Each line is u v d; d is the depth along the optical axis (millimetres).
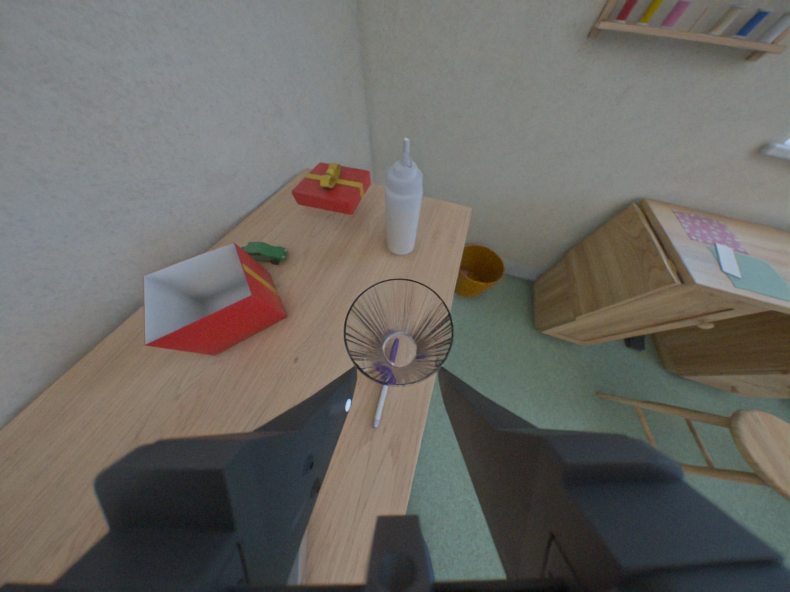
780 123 530
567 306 1004
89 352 289
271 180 518
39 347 257
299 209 489
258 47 393
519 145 778
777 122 530
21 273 230
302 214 480
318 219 473
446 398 98
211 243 427
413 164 277
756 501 837
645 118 609
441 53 635
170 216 348
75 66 222
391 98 784
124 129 270
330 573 193
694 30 462
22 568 181
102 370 277
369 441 251
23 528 195
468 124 775
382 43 659
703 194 715
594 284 851
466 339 1172
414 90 739
